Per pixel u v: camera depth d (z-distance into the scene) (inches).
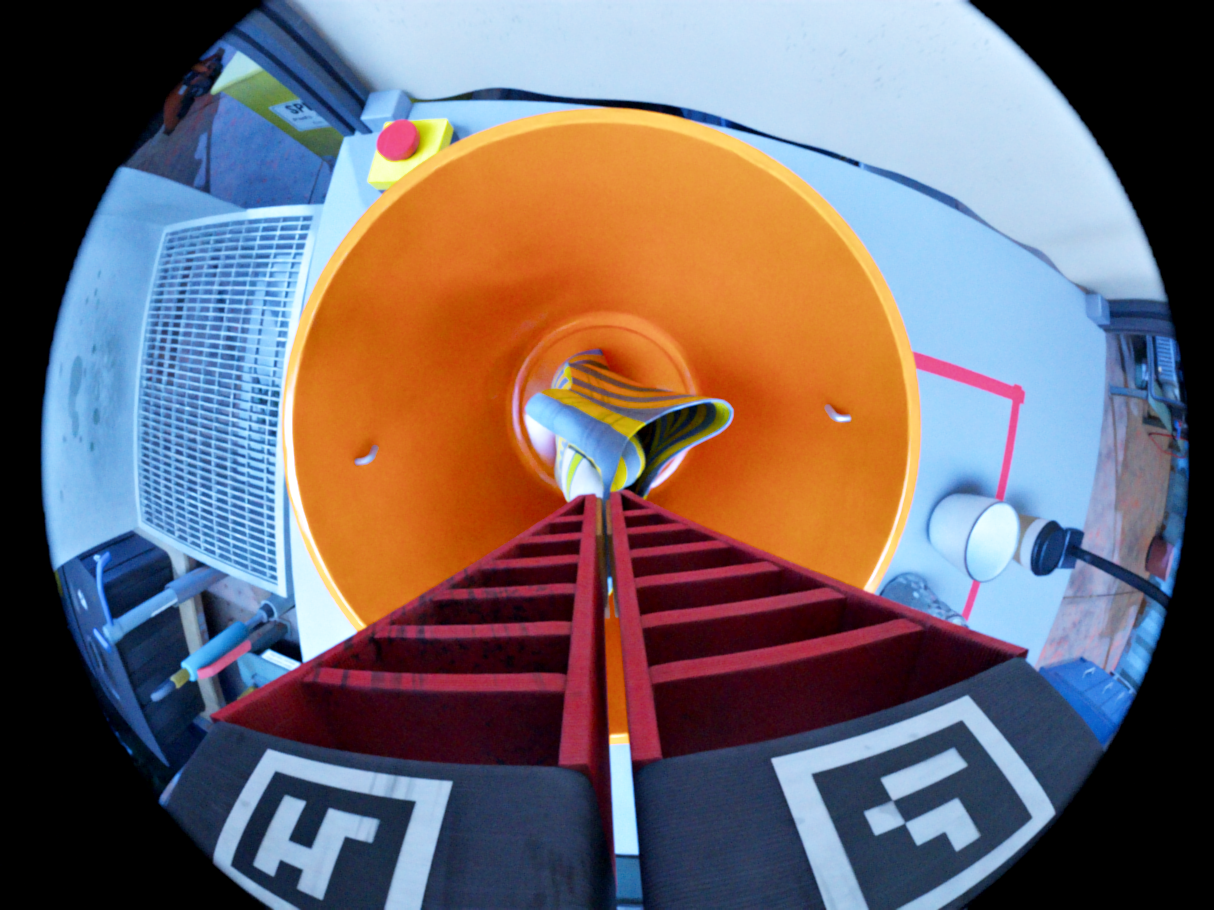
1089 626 56.53
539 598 2.30
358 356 7.63
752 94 13.31
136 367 24.88
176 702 35.66
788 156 15.75
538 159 6.54
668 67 12.83
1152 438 50.51
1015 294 16.52
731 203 7.16
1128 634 59.15
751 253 8.28
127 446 25.04
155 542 38.91
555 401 6.82
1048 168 9.47
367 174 15.59
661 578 2.36
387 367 8.73
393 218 6.15
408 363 9.49
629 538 3.07
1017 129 8.62
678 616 1.97
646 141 6.14
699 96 14.42
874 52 8.69
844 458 8.26
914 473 6.50
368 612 7.01
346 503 7.60
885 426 7.00
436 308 9.39
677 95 14.63
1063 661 57.33
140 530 38.69
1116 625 57.66
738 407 13.60
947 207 15.96
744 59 11.42
